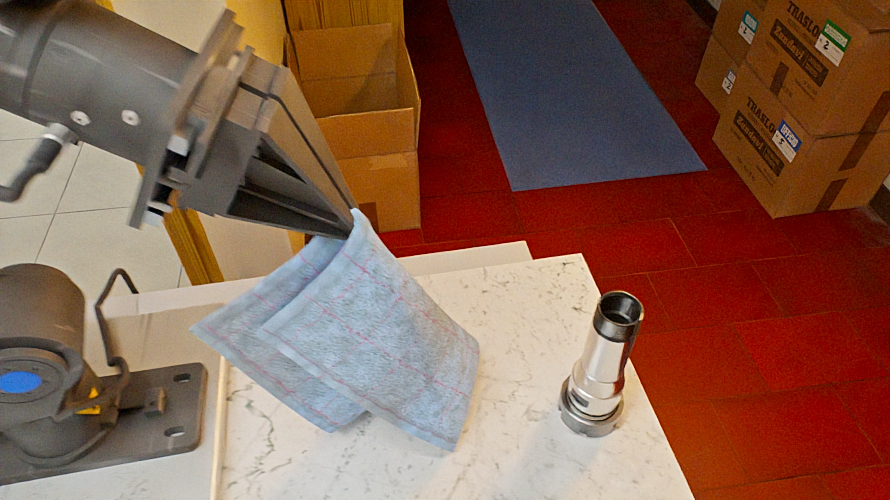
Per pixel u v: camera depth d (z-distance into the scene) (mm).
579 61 2522
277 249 1470
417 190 1768
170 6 1037
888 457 1394
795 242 1837
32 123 2234
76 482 461
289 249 1476
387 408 439
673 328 1627
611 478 480
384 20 1892
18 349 374
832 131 1676
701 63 2348
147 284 1730
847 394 1498
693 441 1415
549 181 2021
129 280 631
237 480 479
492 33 2679
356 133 1579
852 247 1823
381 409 437
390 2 1855
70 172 2053
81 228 1878
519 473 482
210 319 374
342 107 1986
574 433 505
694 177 2037
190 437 473
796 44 1711
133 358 533
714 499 1328
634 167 2068
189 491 455
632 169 2061
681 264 1779
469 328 575
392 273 385
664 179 2030
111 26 282
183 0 1033
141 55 283
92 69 274
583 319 582
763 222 1894
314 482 478
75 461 461
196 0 1036
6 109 285
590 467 486
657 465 487
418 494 471
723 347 1587
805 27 1672
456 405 476
